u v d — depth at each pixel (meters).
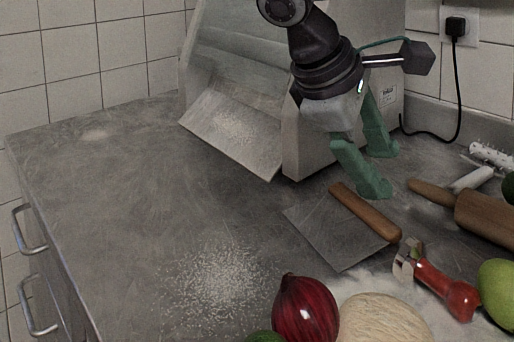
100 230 0.654
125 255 0.599
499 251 0.586
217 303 0.514
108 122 1.062
